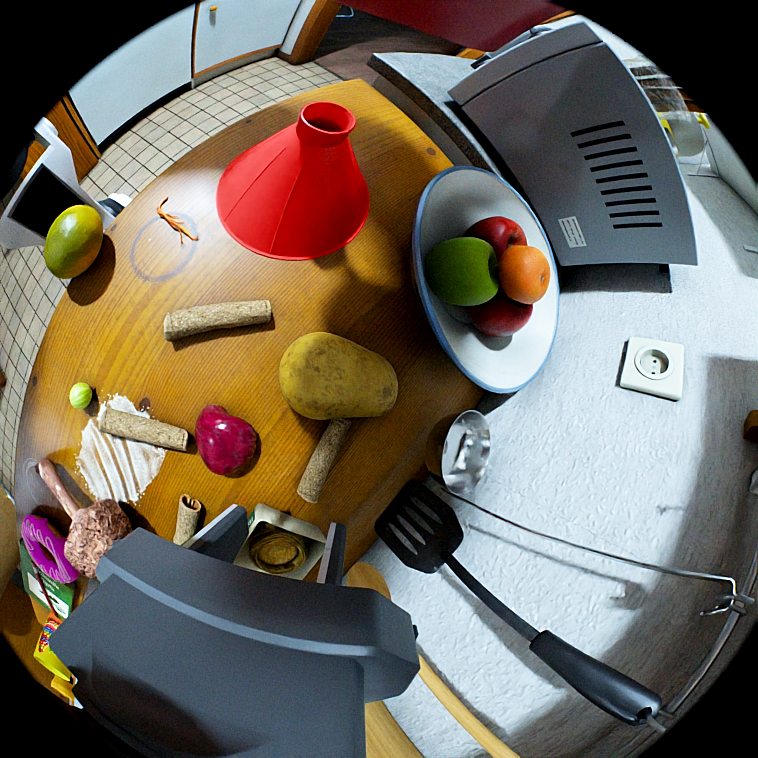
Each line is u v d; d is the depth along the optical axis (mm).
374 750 71
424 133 209
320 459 234
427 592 224
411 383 282
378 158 199
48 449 102
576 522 168
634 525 122
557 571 153
